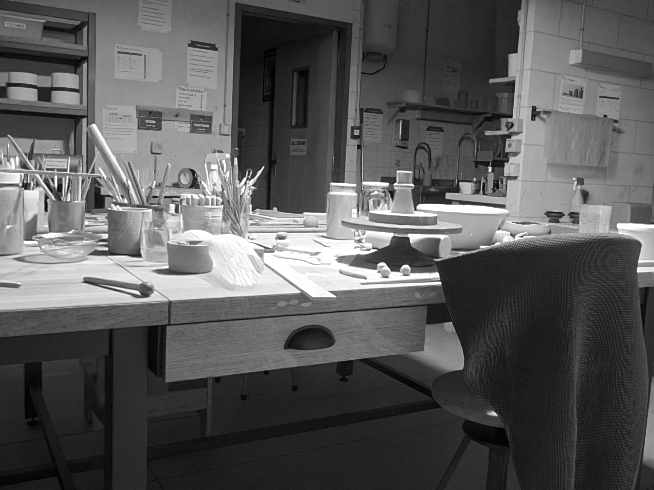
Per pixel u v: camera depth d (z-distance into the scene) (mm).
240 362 1106
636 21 3883
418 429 2599
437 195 5560
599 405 1252
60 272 1214
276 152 5625
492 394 1211
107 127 4084
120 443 1071
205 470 2165
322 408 2777
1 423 2458
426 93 6077
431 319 1382
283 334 1141
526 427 1182
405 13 5852
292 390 2979
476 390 1210
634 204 3318
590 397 1252
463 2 6159
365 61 5708
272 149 5678
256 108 6408
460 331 1160
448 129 6253
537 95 3554
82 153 4032
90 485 2027
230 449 2334
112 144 4112
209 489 2040
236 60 4442
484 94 6427
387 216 1503
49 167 3607
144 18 4113
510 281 1167
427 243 1679
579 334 1209
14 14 3752
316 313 1173
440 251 1660
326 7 4734
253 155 6490
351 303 1191
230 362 1097
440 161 6254
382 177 5928
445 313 1400
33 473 1754
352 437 2491
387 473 2207
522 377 1197
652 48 3987
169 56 4221
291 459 2278
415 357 3613
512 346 1203
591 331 1238
